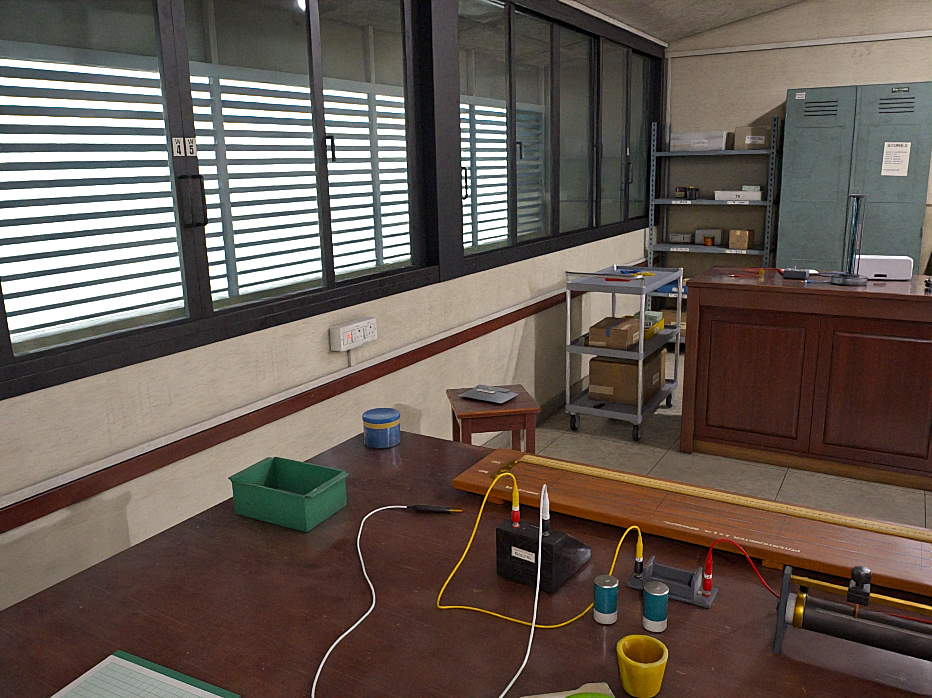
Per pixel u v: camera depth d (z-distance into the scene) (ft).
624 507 4.174
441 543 4.042
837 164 16.000
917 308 10.432
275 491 4.230
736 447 12.386
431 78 10.156
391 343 9.983
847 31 16.686
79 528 6.313
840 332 11.109
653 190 18.518
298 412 8.552
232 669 3.040
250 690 2.912
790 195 16.636
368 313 9.488
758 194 17.297
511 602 3.473
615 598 3.259
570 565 3.625
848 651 3.032
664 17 16.191
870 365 10.972
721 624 3.251
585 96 20.720
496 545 3.655
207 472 7.479
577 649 3.117
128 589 3.649
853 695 2.776
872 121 15.470
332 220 14.216
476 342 11.980
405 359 10.236
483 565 3.806
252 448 7.984
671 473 11.925
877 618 2.901
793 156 16.428
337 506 4.442
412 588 3.612
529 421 9.108
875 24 16.367
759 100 17.987
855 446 11.338
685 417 12.598
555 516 4.317
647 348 13.331
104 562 3.912
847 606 2.984
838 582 3.539
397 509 4.462
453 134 10.700
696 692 2.833
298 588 3.634
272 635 3.264
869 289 10.883
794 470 11.881
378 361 9.687
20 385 5.738
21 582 5.907
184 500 7.262
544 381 14.454
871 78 16.643
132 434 6.682
